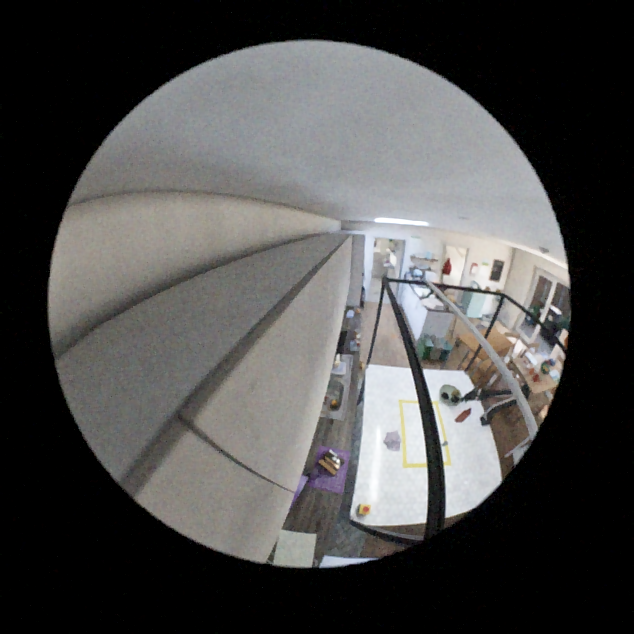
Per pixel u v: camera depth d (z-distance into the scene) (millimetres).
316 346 468
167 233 335
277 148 222
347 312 2655
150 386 100
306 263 478
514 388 250
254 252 752
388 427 1069
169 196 309
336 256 713
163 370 119
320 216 1924
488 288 3401
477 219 710
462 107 52
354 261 2477
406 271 4181
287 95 94
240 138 169
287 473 301
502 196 225
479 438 716
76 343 123
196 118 96
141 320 204
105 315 203
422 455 794
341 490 650
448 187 334
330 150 239
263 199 706
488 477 380
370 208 1155
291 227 1132
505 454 703
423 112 91
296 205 1023
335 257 684
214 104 84
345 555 409
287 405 270
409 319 3631
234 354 148
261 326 192
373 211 1367
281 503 267
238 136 163
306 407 426
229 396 123
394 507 515
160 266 334
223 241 550
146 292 304
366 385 1486
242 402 141
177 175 231
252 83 69
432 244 3686
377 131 158
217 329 184
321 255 594
